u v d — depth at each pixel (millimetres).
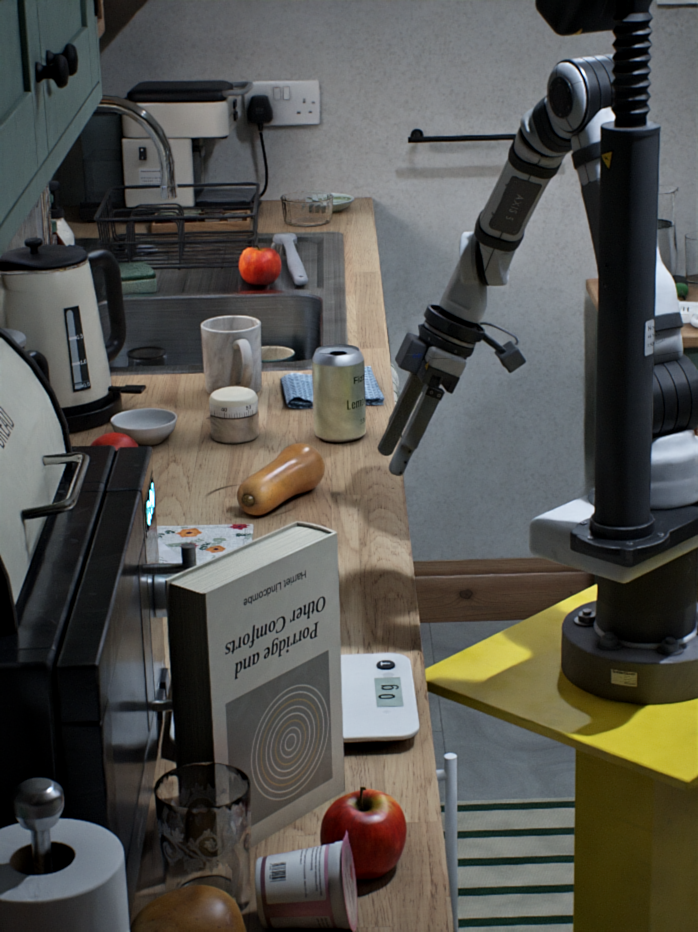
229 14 3810
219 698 1534
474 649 2094
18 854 1244
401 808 1654
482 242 2127
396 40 3830
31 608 1414
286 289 3285
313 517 2290
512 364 2220
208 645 1512
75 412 2604
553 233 3960
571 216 3949
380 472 2427
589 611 2035
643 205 1757
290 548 1585
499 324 4021
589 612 2035
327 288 3259
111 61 3836
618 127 1744
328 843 1536
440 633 4166
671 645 1963
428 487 4135
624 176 1747
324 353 2520
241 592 1529
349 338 2986
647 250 1773
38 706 1337
